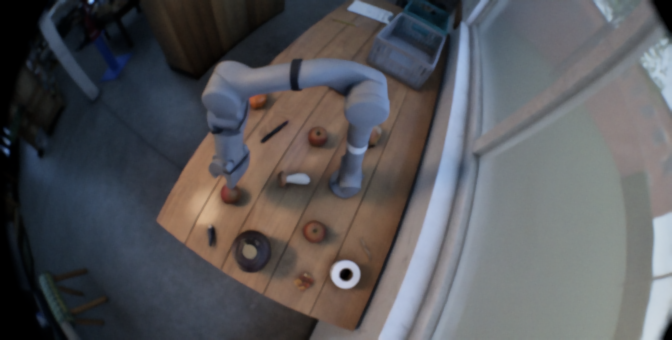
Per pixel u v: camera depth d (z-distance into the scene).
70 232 0.739
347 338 0.629
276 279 0.586
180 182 0.601
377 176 0.770
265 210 0.647
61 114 0.895
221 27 1.451
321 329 0.982
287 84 0.256
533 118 0.372
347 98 0.285
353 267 0.593
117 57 1.410
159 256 1.082
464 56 0.874
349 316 0.593
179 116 1.443
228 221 0.607
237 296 1.160
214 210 0.606
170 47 1.204
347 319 0.588
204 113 1.507
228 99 0.255
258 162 0.691
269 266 0.594
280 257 0.611
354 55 0.960
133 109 1.333
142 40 1.591
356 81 0.282
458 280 0.451
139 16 1.725
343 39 0.990
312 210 0.681
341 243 0.667
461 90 0.756
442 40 0.981
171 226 0.548
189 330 0.966
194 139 1.421
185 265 1.127
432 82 1.023
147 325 0.849
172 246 1.139
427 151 0.854
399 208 0.749
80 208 0.875
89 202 0.943
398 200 0.758
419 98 0.954
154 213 1.165
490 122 2.251
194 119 1.470
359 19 1.097
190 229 0.565
